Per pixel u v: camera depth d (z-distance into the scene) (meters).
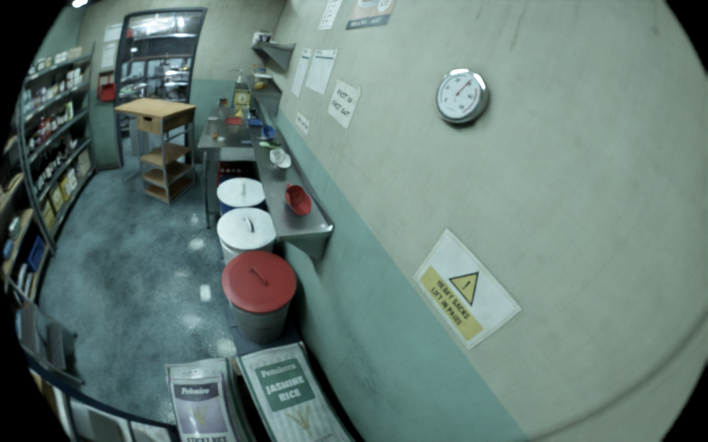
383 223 0.606
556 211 0.263
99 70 0.843
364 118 0.645
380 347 0.647
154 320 0.985
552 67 0.223
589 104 0.190
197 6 1.244
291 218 0.820
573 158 0.231
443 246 0.445
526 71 0.263
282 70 1.503
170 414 0.592
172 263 1.390
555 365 0.238
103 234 1.126
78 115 0.782
